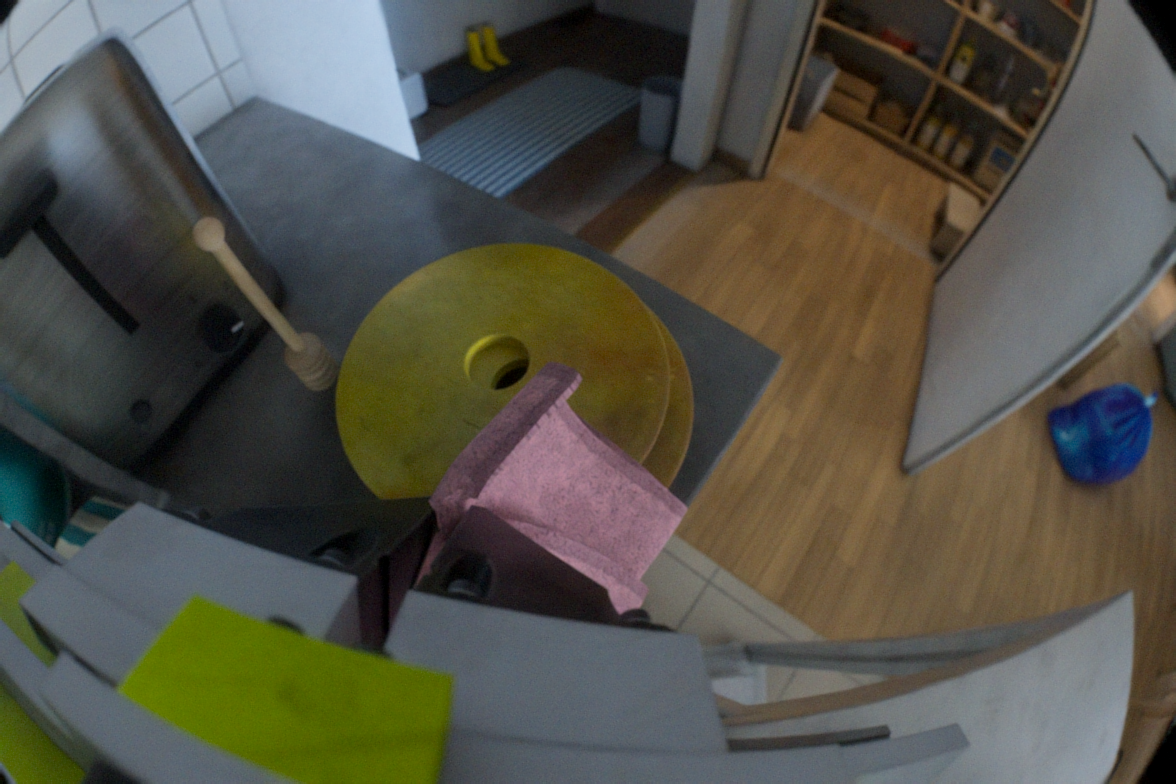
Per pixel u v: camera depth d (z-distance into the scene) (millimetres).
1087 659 137
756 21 1214
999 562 999
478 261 230
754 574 1032
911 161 1895
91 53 81
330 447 210
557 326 209
